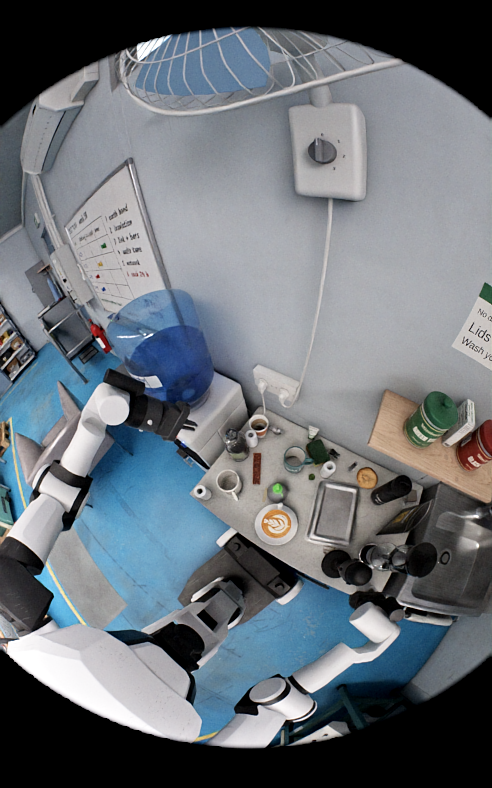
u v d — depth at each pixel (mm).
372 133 121
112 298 1161
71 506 302
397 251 256
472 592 230
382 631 172
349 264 331
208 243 480
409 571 251
